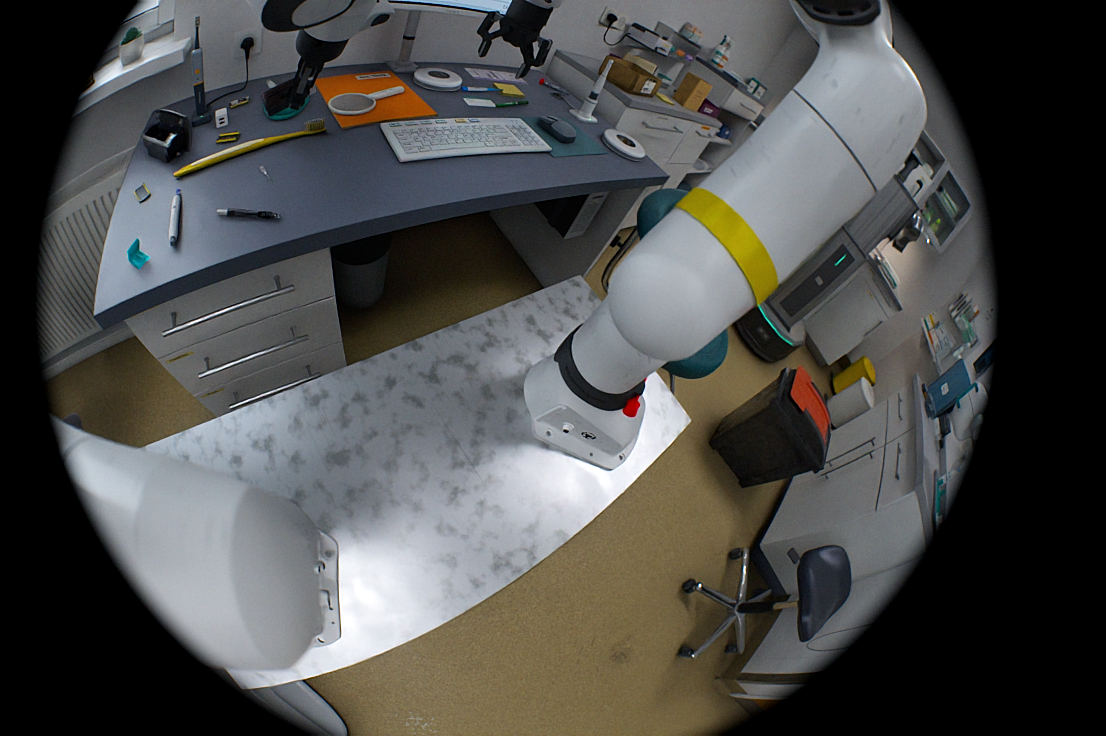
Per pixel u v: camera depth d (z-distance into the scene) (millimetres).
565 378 473
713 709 531
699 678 669
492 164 709
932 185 1070
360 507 385
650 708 574
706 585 967
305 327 662
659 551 1032
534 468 497
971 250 933
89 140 341
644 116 1171
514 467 489
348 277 1079
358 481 405
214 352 527
